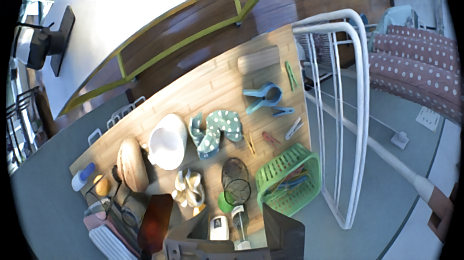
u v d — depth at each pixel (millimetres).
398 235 202
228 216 522
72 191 362
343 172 510
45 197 203
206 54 1129
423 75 123
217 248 92
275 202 501
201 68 377
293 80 420
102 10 255
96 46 276
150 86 1120
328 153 632
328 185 509
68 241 250
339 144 633
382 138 487
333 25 209
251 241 485
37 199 159
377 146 246
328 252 329
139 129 391
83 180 364
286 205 471
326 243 353
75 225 319
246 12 734
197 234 125
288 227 107
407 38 194
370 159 464
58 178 299
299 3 1107
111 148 389
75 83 282
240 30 1117
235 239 503
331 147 648
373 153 472
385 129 506
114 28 278
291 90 428
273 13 1110
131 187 354
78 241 302
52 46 182
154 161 338
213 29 904
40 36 122
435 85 91
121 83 820
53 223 206
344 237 331
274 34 379
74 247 268
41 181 201
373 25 729
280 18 1128
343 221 347
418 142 314
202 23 1061
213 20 1068
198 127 384
